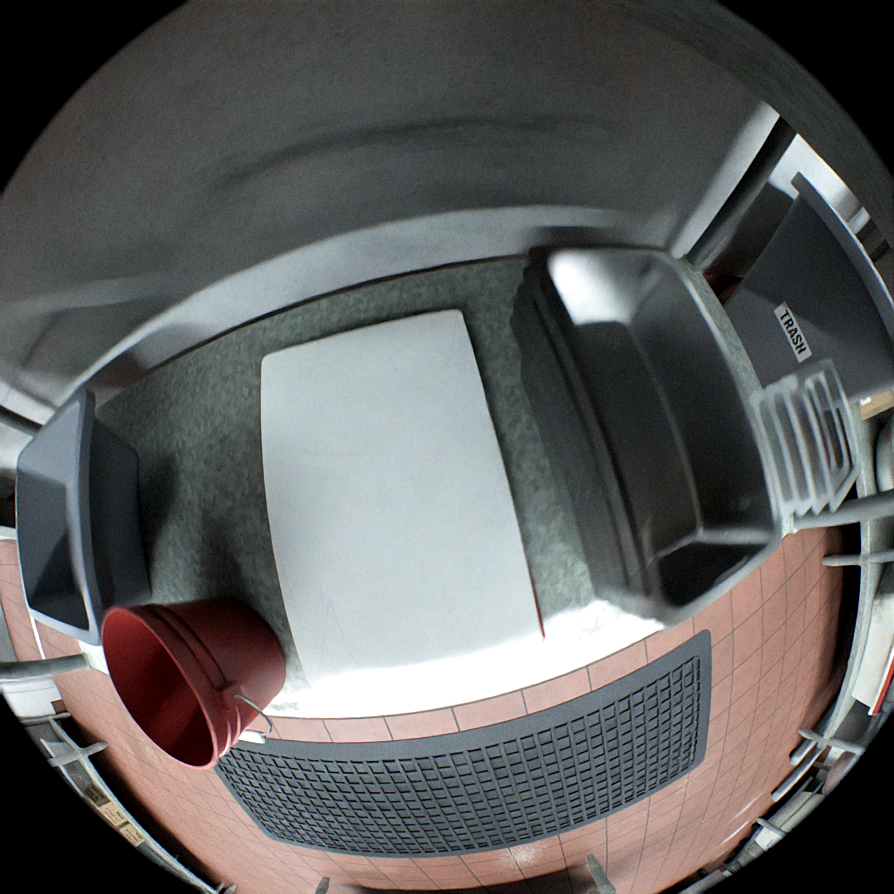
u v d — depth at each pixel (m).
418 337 0.414
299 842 0.321
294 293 0.499
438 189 0.375
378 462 0.373
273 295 0.483
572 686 0.532
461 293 0.464
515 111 0.255
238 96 0.138
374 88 0.196
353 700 0.319
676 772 0.407
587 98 0.225
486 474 0.370
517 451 0.404
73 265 0.174
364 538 0.351
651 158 0.318
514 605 0.333
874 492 0.372
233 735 0.174
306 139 0.238
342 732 0.496
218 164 0.213
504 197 0.410
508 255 0.550
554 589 0.361
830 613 0.493
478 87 0.216
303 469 0.370
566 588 0.361
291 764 0.450
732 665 0.509
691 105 0.185
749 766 0.339
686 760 0.423
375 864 0.317
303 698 0.315
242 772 0.411
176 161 0.172
